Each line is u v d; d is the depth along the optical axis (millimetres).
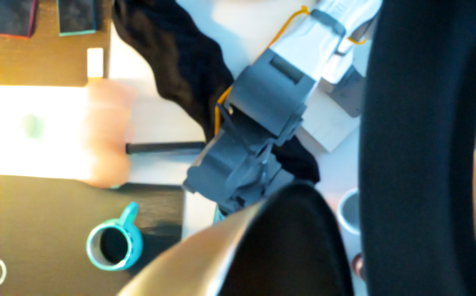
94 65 1343
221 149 735
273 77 725
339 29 772
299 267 303
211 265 160
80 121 1258
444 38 348
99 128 1298
